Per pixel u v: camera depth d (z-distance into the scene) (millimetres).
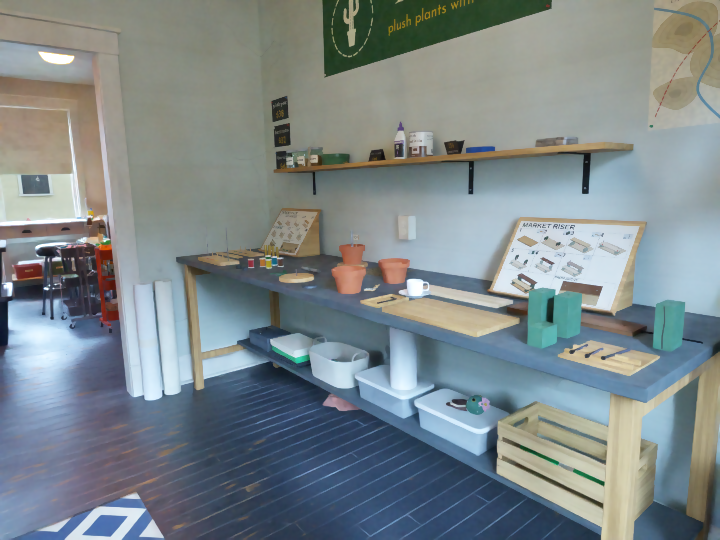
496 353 1236
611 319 1405
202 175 3194
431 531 1814
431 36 2182
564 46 1728
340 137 2777
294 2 2966
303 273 2257
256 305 3550
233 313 3443
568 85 1733
